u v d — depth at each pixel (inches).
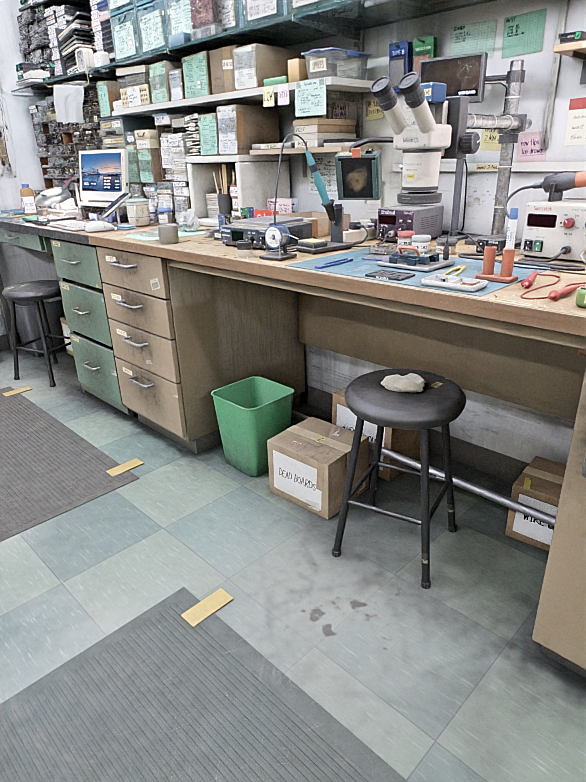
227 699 42.57
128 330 77.15
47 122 111.64
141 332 74.58
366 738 39.55
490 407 68.45
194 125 76.54
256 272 52.88
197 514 65.02
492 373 64.59
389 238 61.71
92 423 88.42
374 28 64.18
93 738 39.97
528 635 47.56
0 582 55.31
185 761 38.27
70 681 44.36
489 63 56.41
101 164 89.90
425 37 58.65
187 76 75.07
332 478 61.81
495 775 36.97
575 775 36.84
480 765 37.60
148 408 80.15
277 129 75.78
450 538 59.77
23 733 40.46
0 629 49.71
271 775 37.20
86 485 71.21
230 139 72.20
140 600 52.54
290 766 37.76
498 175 56.00
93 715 41.58
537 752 38.31
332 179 75.03
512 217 39.75
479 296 37.94
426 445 49.20
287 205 74.17
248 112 71.49
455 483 60.59
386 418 47.74
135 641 47.92
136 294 72.36
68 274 86.62
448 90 54.11
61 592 53.80
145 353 75.60
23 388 102.56
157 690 43.45
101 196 91.45
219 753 38.67
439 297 39.44
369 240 64.08
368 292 43.90
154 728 40.50
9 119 113.39
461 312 38.55
